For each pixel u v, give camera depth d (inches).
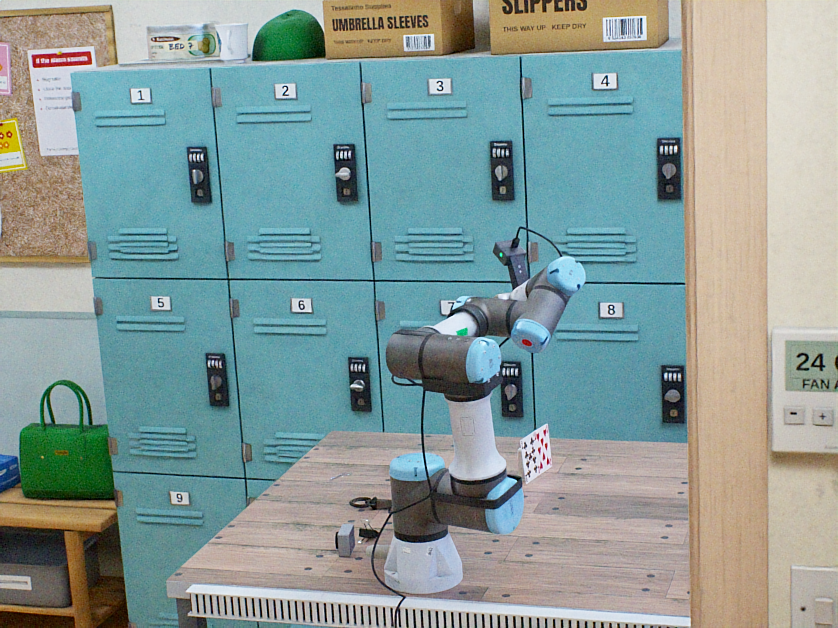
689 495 60.91
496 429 144.61
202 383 152.99
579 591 96.52
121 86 147.88
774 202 55.39
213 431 153.92
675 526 106.42
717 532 58.52
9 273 177.71
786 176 55.04
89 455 169.09
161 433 155.79
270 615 99.00
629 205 135.67
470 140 138.64
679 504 110.57
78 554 165.50
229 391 152.28
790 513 57.97
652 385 138.97
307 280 147.14
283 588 99.62
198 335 151.83
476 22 154.09
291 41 148.18
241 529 110.58
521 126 136.92
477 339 91.48
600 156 135.40
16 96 171.36
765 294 55.82
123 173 150.05
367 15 143.51
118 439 157.53
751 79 54.14
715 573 58.94
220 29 146.98
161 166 148.63
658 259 136.04
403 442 128.47
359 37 144.31
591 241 137.36
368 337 146.33
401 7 142.15
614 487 114.84
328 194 144.06
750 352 56.48
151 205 149.96
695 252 56.26
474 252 141.07
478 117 137.91
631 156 134.57
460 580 99.01
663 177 133.89
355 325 146.44
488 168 138.76
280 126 143.89
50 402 171.74
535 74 135.41
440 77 138.09
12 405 181.90
